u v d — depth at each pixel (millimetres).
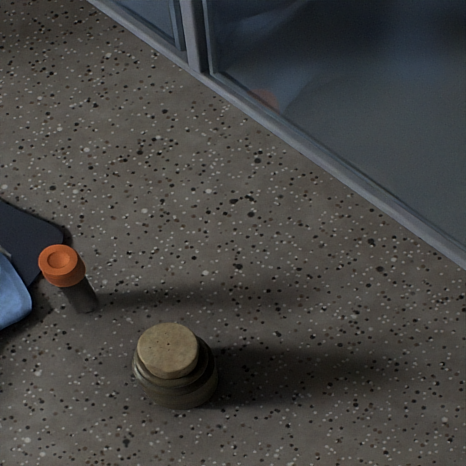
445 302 529
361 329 528
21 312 533
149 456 518
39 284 546
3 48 585
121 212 554
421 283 533
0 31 588
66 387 530
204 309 536
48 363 534
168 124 566
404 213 307
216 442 517
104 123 568
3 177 564
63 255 465
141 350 458
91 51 581
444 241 304
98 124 569
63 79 577
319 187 550
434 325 526
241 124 563
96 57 580
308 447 514
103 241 550
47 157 565
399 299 531
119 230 551
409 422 514
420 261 536
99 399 527
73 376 531
